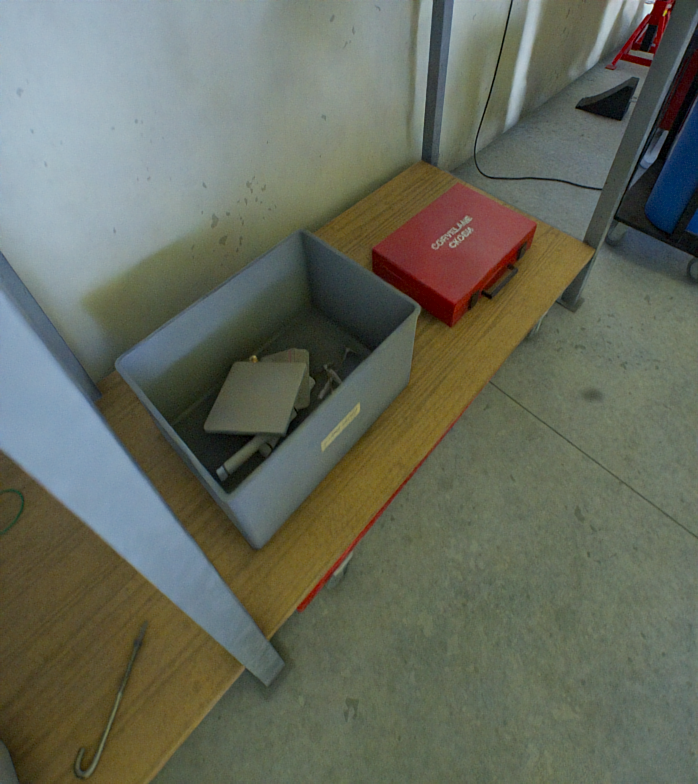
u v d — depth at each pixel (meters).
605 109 1.813
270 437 0.738
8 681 0.577
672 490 0.890
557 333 1.140
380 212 1.161
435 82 1.151
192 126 0.827
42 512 0.707
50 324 0.704
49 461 0.225
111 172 0.761
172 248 0.915
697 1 0.729
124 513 0.282
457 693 0.703
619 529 0.847
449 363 0.865
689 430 0.969
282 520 0.675
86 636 0.604
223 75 0.826
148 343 0.682
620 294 1.219
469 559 0.821
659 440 0.956
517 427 0.982
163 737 0.539
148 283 0.912
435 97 1.173
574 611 0.767
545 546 0.832
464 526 0.857
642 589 0.785
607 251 1.327
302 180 1.094
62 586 0.641
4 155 0.646
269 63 0.883
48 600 0.631
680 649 0.732
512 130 1.777
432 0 1.136
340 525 0.685
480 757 0.658
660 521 0.855
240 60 0.837
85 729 0.546
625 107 1.768
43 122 0.661
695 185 1.099
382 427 0.784
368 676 0.719
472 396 0.825
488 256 0.953
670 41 0.777
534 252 1.055
